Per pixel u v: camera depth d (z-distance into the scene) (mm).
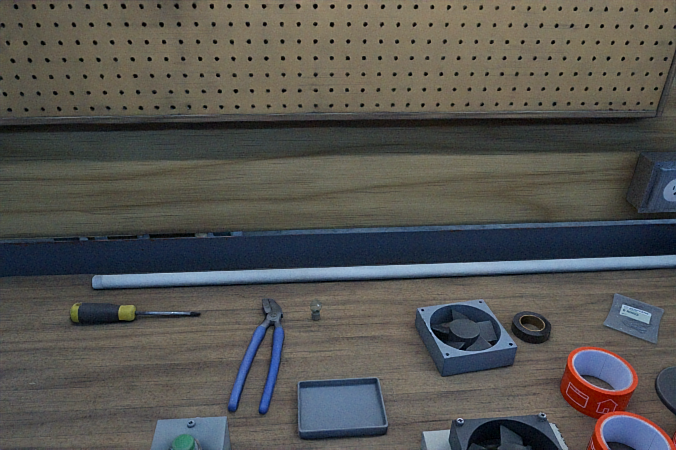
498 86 875
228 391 773
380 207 1004
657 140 981
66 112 837
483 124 936
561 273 1044
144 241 989
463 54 843
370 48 827
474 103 887
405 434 714
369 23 807
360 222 1017
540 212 1040
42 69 800
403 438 708
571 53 857
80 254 992
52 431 706
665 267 1057
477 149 960
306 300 958
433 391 779
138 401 753
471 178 989
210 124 895
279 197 975
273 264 1040
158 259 1012
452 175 982
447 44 833
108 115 845
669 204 984
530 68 864
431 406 755
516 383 795
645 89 899
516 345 811
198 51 807
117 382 783
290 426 722
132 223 977
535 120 940
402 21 810
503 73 866
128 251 997
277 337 850
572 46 851
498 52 846
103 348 844
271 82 841
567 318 926
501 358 814
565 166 993
